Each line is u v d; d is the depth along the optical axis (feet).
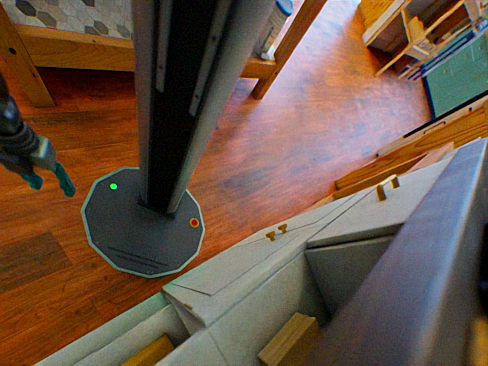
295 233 1.472
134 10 0.570
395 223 0.691
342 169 6.265
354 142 6.938
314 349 0.290
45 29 1.791
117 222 1.896
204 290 1.105
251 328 0.825
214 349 0.724
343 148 6.438
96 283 2.461
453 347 0.265
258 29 0.551
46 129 2.336
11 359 2.010
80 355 2.060
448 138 3.772
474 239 0.468
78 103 2.537
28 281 2.131
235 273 1.131
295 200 4.802
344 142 6.518
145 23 0.576
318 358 0.271
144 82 0.754
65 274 2.306
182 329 1.635
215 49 0.585
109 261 1.831
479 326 0.324
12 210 2.116
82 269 2.398
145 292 2.760
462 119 3.540
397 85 10.520
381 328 0.268
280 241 1.410
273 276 0.927
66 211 2.366
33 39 1.764
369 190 1.710
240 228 3.791
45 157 0.853
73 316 2.309
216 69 0.640
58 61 2.002
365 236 0.796
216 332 0.735
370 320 0.290
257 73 3.591
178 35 0.581
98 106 2.659
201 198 3.388
